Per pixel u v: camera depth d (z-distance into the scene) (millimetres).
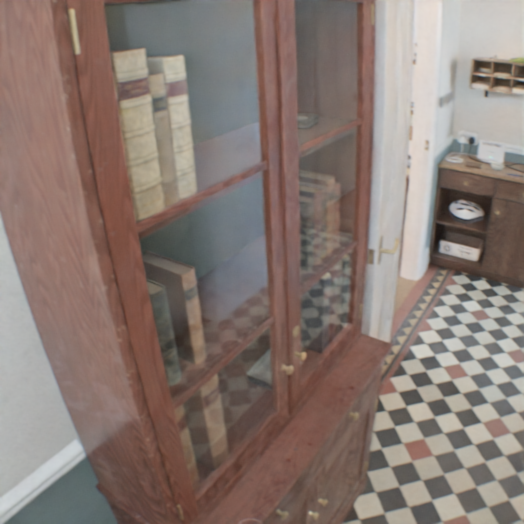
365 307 1715
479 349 2607
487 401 2242
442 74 2772
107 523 1168
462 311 2953
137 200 682
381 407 2287
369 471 1951
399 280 3335
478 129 3158
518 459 1899
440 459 1964
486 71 2854
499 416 2143
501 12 2709
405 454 2013
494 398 2254
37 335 875
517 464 1876
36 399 902
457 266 3390
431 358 2580
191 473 977
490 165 3040
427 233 3287
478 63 2937
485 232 3124
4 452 855
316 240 1199
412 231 3166
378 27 1255
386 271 1988
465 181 3012
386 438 2108
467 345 2650
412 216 3120
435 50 2566
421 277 3360
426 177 2954
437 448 2021
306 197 1149
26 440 898
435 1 2434
